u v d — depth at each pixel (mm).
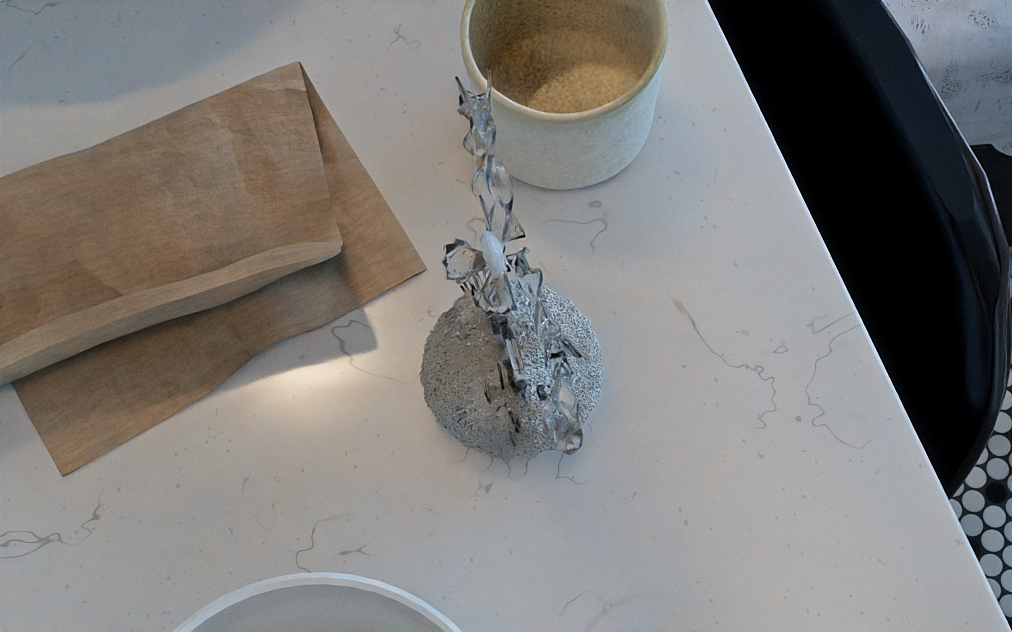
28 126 696
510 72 681
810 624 612
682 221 671
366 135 690
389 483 636
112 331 620
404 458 640
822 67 824
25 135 695
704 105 689
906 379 812
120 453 644
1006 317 756
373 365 653
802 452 635
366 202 677
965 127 1404
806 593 616
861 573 618
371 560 626
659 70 629
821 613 613
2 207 658
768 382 645
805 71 838
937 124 785
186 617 621
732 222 670
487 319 619
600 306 659
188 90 700
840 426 638
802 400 642
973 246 759
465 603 619
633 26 653
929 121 784
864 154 809
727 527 626
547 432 620
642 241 668
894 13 1318
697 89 692
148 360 655
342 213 676
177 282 621
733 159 680
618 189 677
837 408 641
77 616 622
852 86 806
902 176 785
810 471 632
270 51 705
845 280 849
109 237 658
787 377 646
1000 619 610
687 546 624
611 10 657
